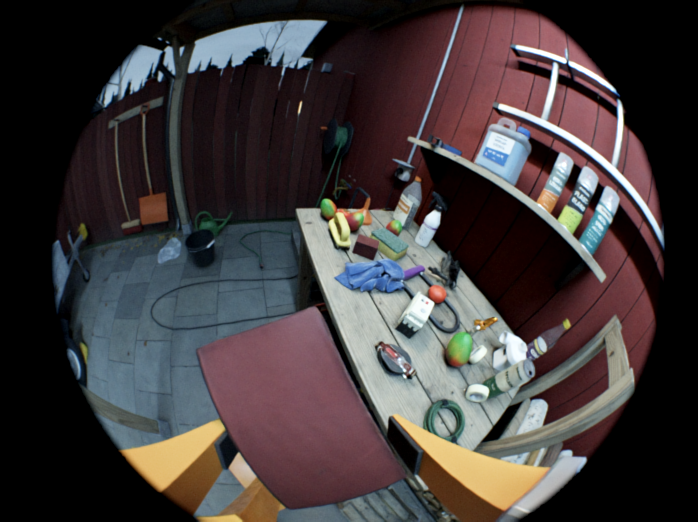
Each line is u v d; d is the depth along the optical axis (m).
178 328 0.872
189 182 1.307
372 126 1.213
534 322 0.456
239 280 1.379
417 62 0.692
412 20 0.531
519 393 0.399
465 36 0.357
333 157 1.890
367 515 0.311
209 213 1.505
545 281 0.426
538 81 0.229
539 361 0.408
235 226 1.874
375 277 0.539
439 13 0.347
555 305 0.385
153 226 1.292
